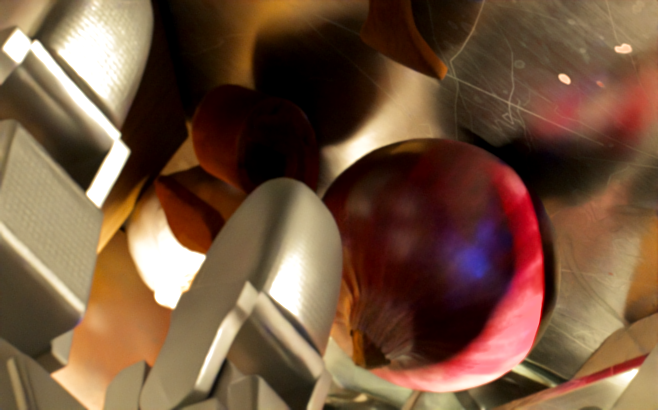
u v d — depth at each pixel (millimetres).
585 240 438
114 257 565
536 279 400
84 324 539
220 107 438
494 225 393
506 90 397
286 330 257
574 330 486
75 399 173
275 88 454
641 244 426
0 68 215
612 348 444
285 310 257
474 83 402
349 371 605
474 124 417
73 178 229
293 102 455
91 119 227
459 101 412
